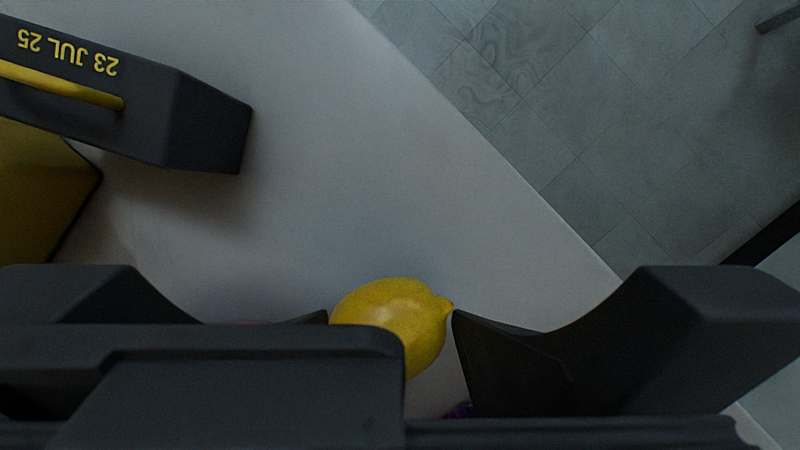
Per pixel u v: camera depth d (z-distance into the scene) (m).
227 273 0.223
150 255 0.225
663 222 1.058
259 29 0.192
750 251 1.014
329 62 0.193
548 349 0.065
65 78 0.140
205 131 0.164
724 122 0.990
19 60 0.140
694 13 0.944
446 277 0.212
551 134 1.035
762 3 0.926
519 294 0.210
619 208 1.060
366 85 0.194
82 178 0.201
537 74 1.006
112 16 0.197
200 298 0.228
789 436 0.647
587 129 1.024
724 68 0.964
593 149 1.033
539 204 0.199
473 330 0.114
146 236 0.222
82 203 0.215
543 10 0.972
